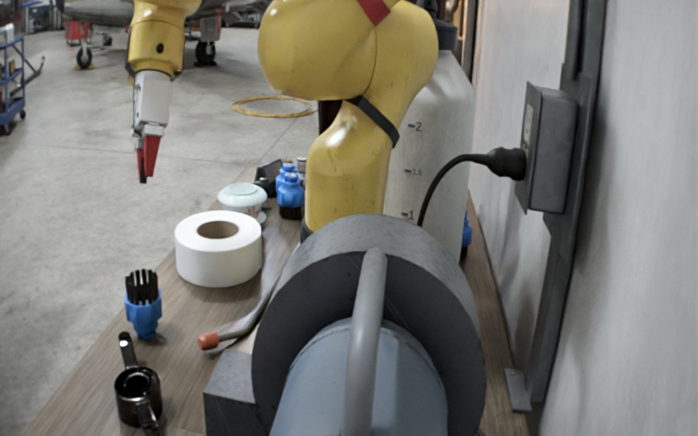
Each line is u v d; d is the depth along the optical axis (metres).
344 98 0.658
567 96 0.557
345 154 0.659
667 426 0.326
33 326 2.344
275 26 0.580
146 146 0.683
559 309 0.620
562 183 0.566
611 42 0.506
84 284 2.758
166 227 3.502
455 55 1.805
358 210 0.673
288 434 0.323
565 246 0.565
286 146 5.375
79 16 9.004
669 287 0.355
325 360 0.377
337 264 0.427
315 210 0.687
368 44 0.609
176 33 0.723
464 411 0.450
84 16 9.048
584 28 0.534
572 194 0.553
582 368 0.537
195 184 4.254
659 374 0.355
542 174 0.567
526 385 0.682
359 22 0.569
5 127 5.261
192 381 0.655
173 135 5.500
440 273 0.430
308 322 0.445
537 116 0.548
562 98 0.543
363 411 0.290
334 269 0.429
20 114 5.976
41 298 2.573
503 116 1.147
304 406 0.340
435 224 0.853
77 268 2.901
